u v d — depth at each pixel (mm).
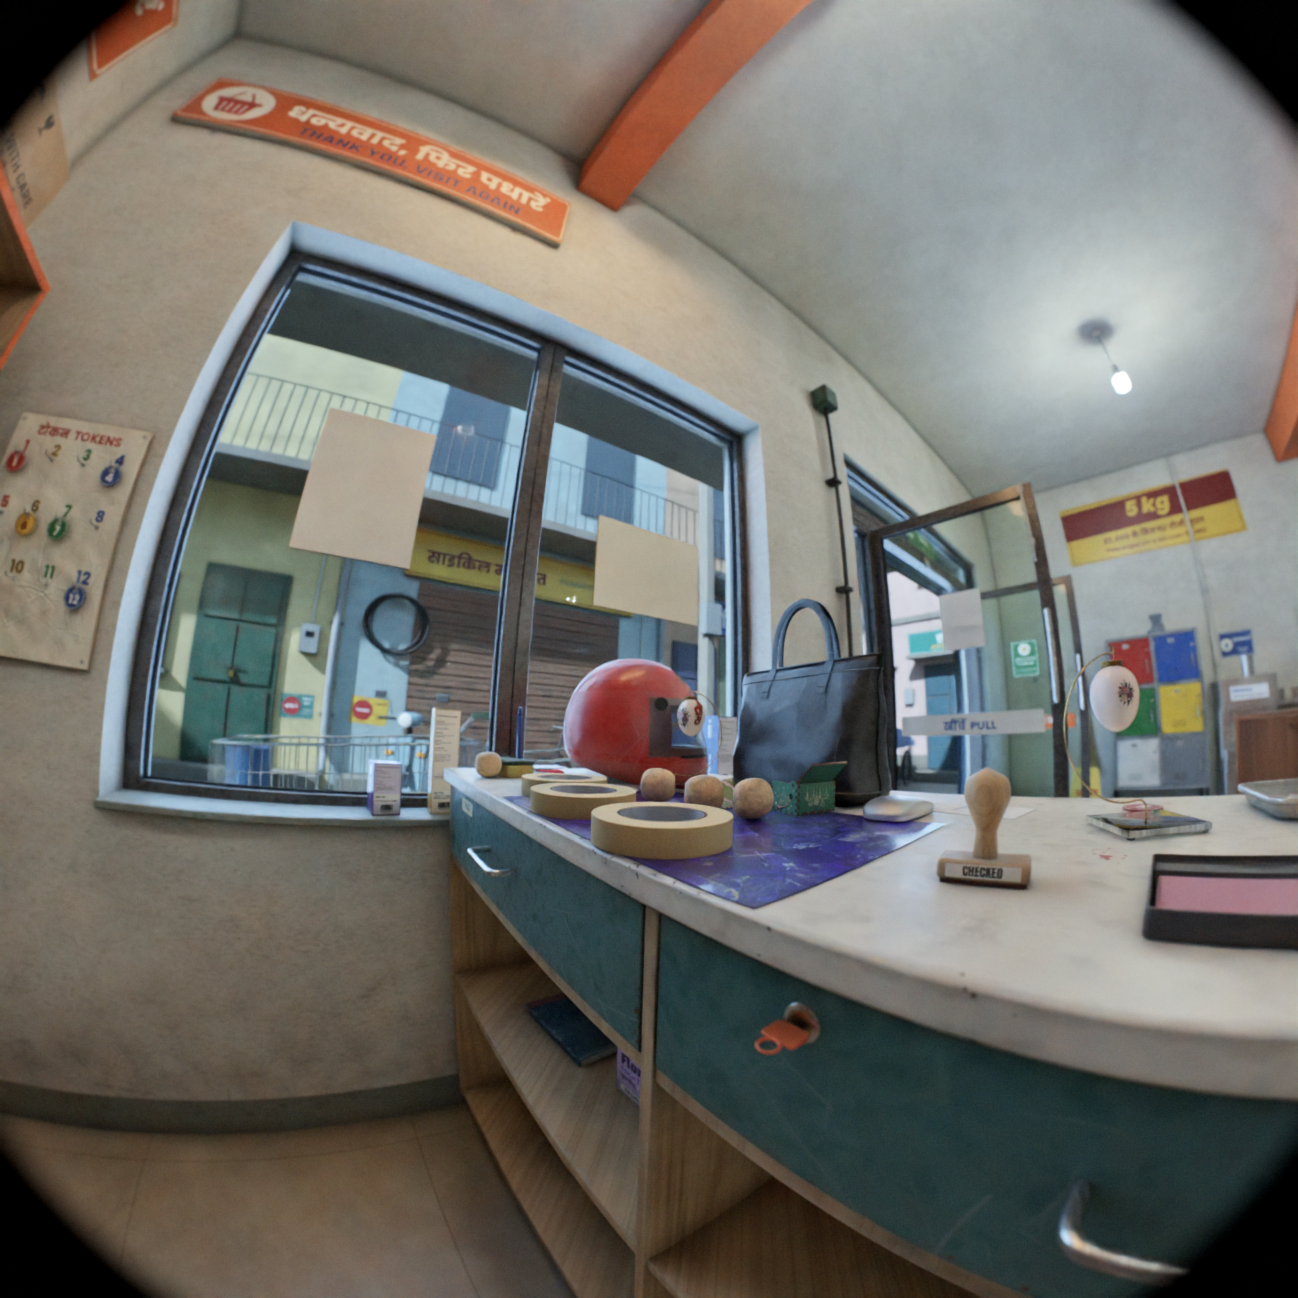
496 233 1160
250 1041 567
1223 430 2102
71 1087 288
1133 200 1001
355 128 844
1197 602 2462
